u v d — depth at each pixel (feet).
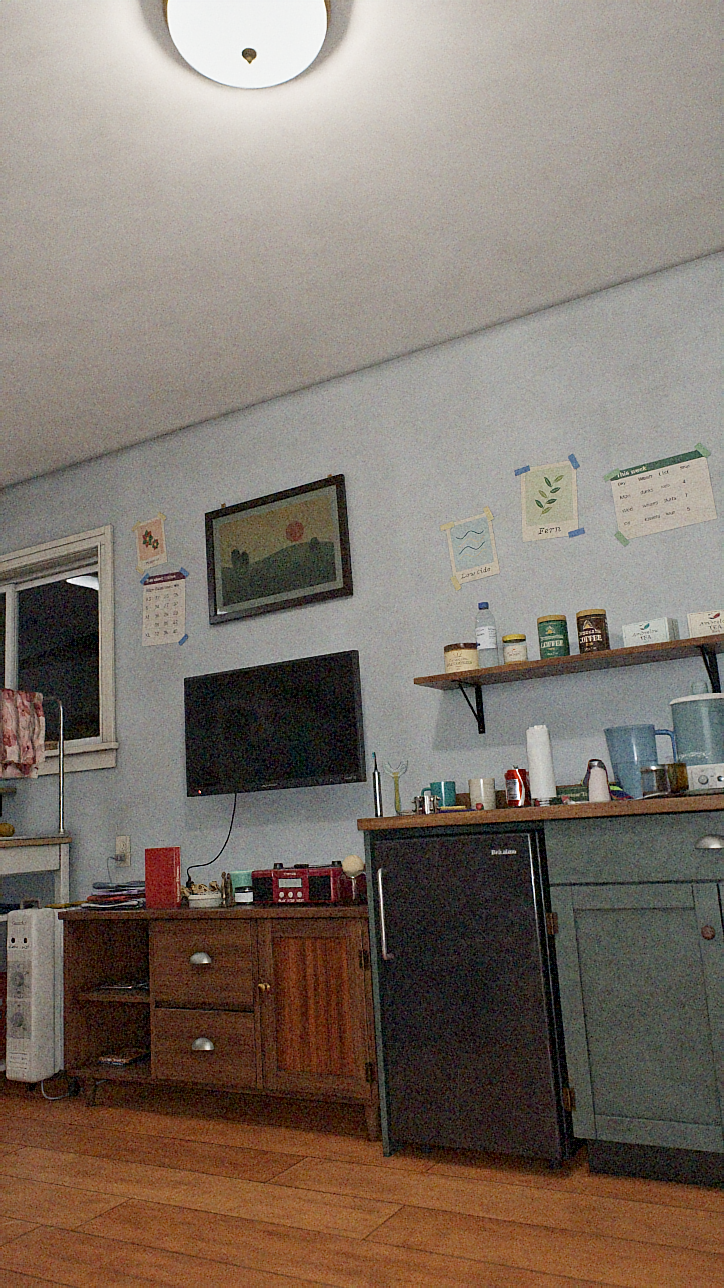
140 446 12.751
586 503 9.502
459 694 9.913
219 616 11.567
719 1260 5.819
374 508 10.753
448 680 9.270
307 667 10.454
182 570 12.063
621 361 9.521
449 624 10.082
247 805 11.073
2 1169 8.280
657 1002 7.106
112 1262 6.320
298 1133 8.750
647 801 7.220
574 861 7.534
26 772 12.023
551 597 9.552
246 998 9.061
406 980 8.058
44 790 12.774
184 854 11.438
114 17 6.135
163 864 10.037
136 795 11.947
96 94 6.759
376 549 10.665
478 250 8.907
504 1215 6.672
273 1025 8.879
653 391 9.314
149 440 12.681
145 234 8.361
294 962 8.884
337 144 7.405
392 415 10.802
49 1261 6.396
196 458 12.214
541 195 8.171
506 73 6.803
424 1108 7.823
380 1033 8.168
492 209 8.318
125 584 12.542
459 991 7.810
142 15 6.134
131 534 12.611
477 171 7.817
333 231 8.486
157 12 6.118
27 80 6.596
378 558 10.636
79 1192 7.621
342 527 10.841
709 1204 6.639
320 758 10.210
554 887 7.587
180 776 11.633
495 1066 7.575
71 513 13.249
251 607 11.344
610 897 7.356
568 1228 6.399
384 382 10.918
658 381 9.303
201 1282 5.959
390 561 10.552
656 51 6.690
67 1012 10.181
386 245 8.740
